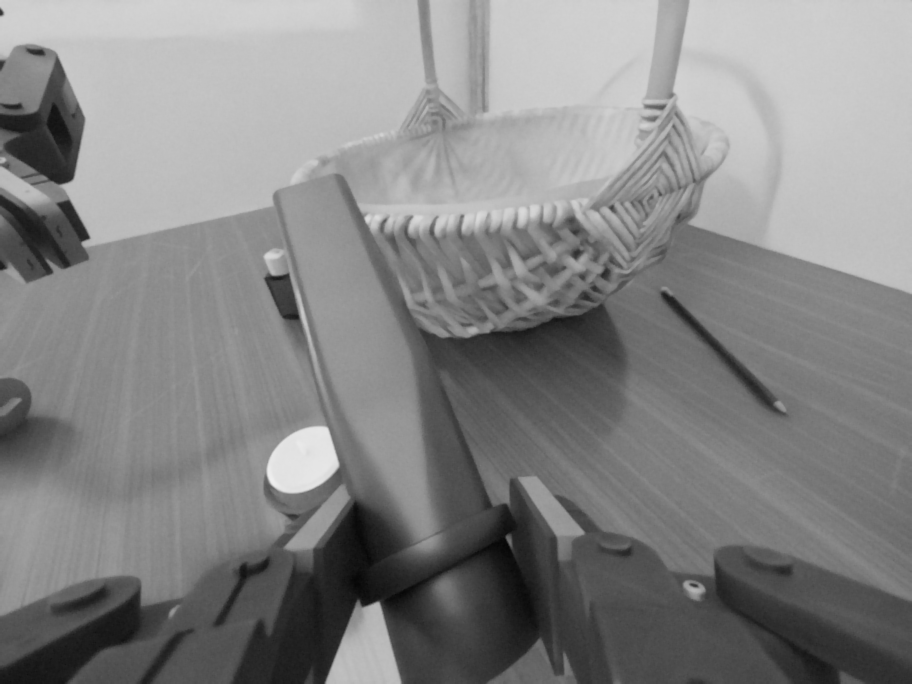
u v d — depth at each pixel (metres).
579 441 0.274
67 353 0.390
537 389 0.317
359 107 0.730
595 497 0.240
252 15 0.581
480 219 0.207
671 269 0.464
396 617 0.068
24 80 0.125
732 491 0.239
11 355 0.392
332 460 0.180
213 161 0.650
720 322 0.376
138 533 0.237
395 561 0.067
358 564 0.081
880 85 0.363
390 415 0.089
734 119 0.471
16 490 0.266
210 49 0.575
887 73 0.356
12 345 0.406
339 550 0.068
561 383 0.321
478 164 0.483
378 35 0.684
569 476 0.253
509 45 0.730
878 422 0.274
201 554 0.225
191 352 0.381
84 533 0.239
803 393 0.299
